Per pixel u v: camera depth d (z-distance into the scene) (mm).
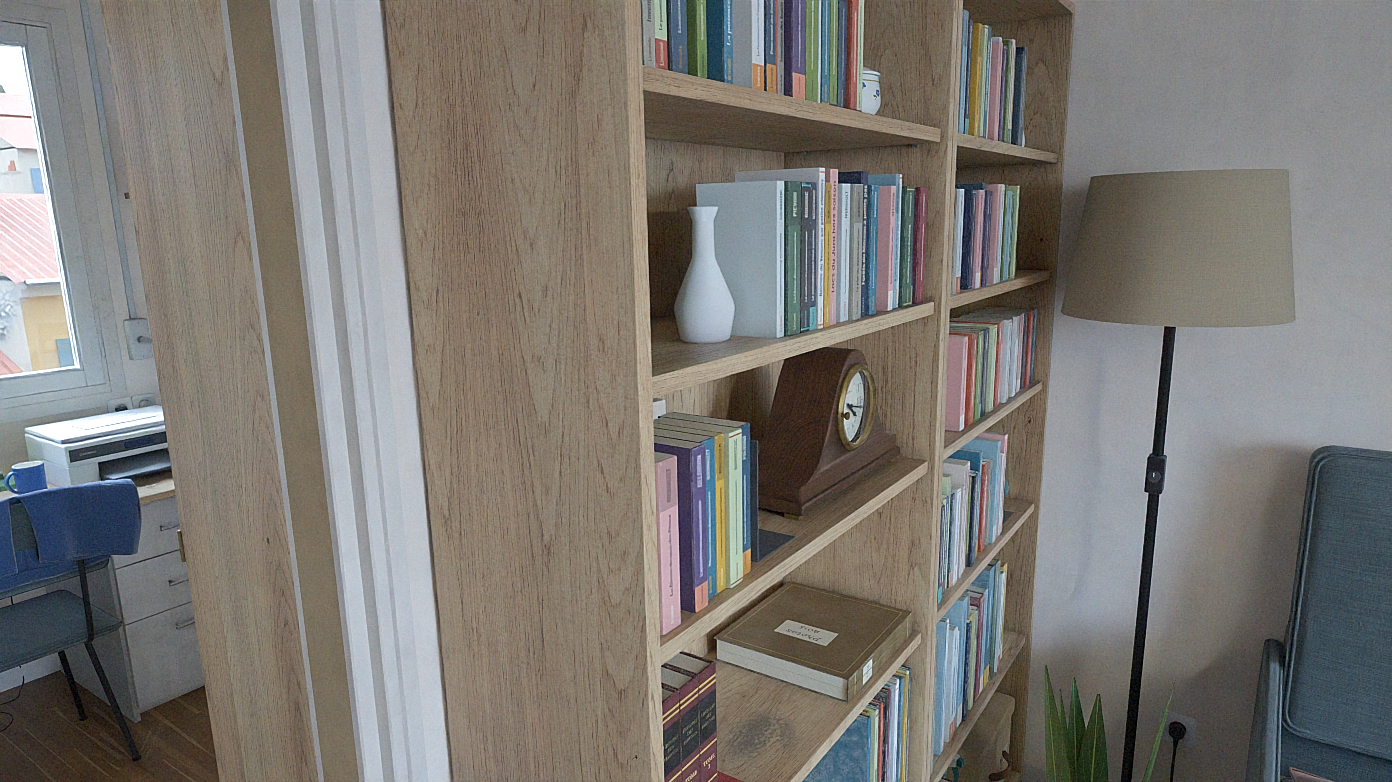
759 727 1211
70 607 2524
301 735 1181
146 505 2666
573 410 777
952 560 1649
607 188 707
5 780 2451
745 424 945
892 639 1395
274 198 792
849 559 1534
